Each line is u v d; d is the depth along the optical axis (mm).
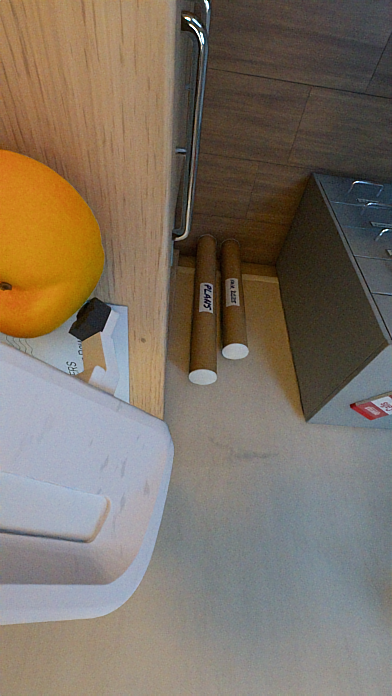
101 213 151
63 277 121
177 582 589
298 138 864
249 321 1037
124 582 102
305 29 689
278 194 996
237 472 728
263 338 997
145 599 568
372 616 593
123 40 101
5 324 123
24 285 114
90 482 110
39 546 92
